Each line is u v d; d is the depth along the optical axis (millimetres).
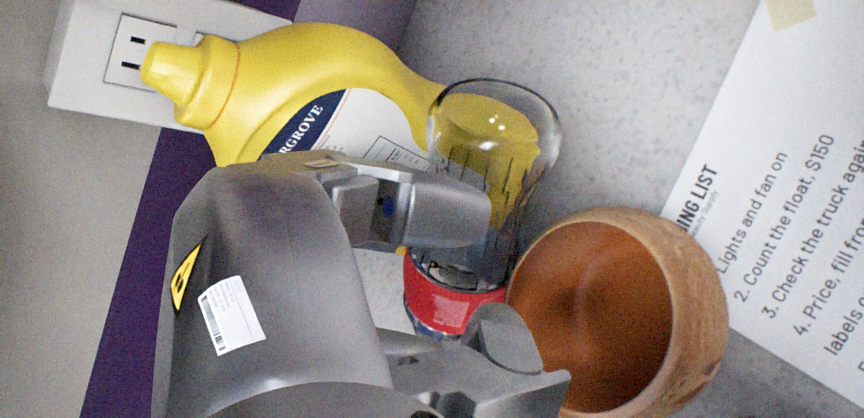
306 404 92
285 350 111
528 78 330
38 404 455
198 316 120
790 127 218
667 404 212
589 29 299
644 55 273
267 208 139
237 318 115
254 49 272
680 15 259
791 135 217
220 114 273
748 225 229
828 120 206
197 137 400
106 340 450
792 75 218
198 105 268
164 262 436
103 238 409
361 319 121
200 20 321
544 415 146
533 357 154
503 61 345
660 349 250
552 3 318
